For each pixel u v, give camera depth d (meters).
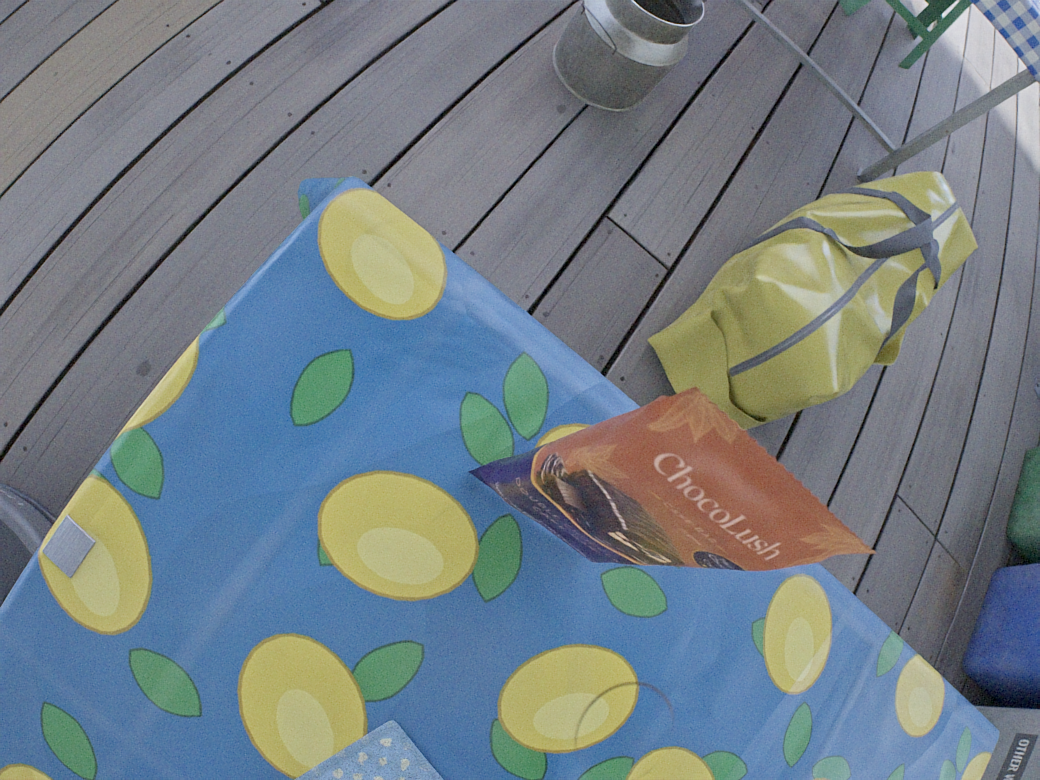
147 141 1.031
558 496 0.257
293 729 0.286
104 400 0.937
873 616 0.406
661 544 0.229
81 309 0.947
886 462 1.402
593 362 1.210
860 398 1.409
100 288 0.963
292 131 1.131
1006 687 1.280
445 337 0.350
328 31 1.181
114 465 0.286
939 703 0.415
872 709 0.392
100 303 0.959
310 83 1.148
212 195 1.053
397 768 0.295
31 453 0.879
